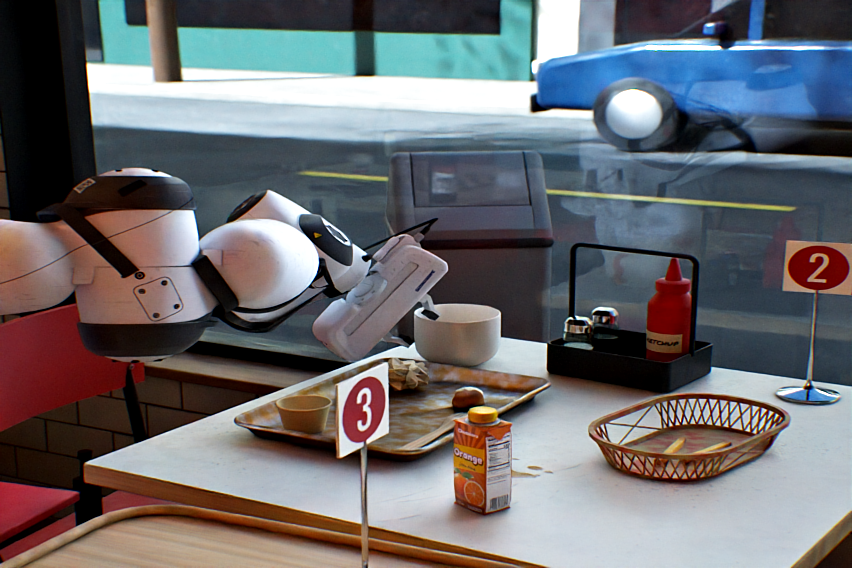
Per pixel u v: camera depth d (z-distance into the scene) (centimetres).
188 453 156.5
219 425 166.1
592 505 140.9
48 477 265.7
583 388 180.4
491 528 135.1
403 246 187.3
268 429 158.4
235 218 174.7
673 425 163.9
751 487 145.9
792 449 157.5
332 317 184.5
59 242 128.5
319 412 161.5
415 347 200.5
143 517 138.6
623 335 193.3
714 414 169.8
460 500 140.3
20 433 266.2
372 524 136.1
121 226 129.8
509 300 340.0
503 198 339.0
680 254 178.3
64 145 253.6
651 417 168.6
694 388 180.4
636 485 146.3
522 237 335.4
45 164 256.0
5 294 126.4
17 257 125.5
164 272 130.9
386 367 118.6
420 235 188.2
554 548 130.4
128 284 130.0
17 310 129.0
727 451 145.8
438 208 336.3
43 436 263.4
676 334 182.1
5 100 246.4
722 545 131.3
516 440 160.3
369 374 116.3
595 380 183.3
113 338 130.9
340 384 112.6
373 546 129.9
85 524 134.7
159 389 246.3
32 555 128.4
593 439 150.1
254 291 137.0
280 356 242.8
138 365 214.5
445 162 343.3
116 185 130.3
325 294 182.0
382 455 153.5
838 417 168.8
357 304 184.7
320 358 238.9
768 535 133.7
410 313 338.8
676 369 178.6
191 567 127.0
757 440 149.8
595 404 173.7
